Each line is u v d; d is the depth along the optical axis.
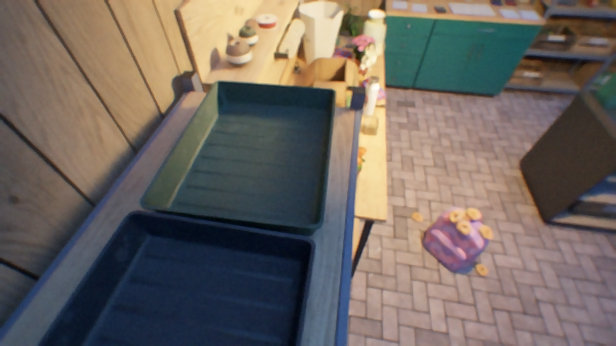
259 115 0.700
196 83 0.772
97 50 0.520
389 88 3.573
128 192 0.549
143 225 0.465
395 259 2.096
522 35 2.816
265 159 0.602
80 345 0.373
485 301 1.899
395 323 1.813
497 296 1.920
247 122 0.681
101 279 0.400
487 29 2.829
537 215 2.344
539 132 3.021
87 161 0.528
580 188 1.932
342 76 1.993
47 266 0.477
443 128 3.065
